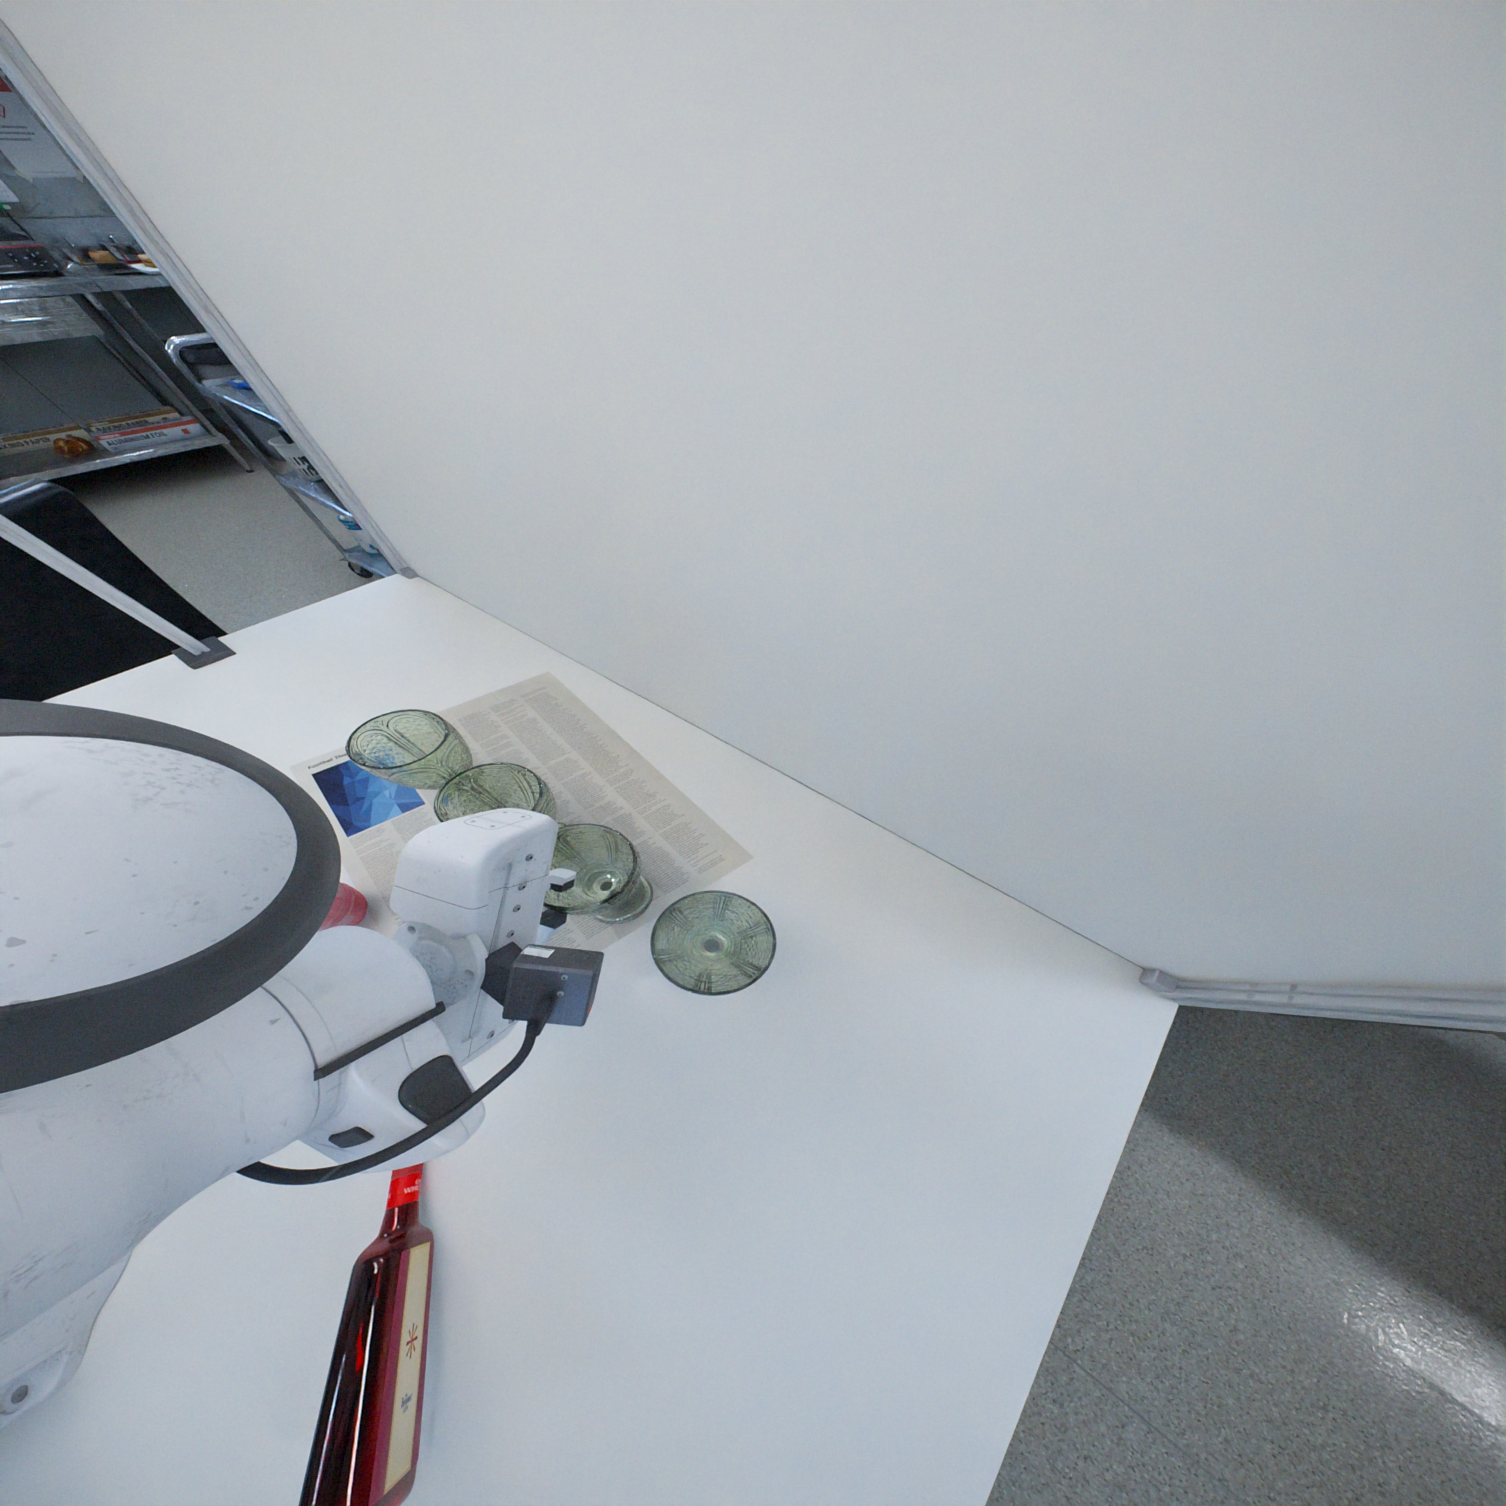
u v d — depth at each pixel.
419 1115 0.177
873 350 0.202
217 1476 0.277
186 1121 0.133
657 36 0.167
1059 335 0.167
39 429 2.420
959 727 0.350
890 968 0.458
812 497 0.273
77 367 2.497
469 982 0.244
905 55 0.141
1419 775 0.208
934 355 0.191
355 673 0.687
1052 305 0.163
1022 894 0.488
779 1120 0.385
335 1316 0.315
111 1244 0.118
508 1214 0.347
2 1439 0.283
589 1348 0.310
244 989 0.109
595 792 0.572
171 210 0.415
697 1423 0.293
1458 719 0.186
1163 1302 0.857
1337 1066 1.090
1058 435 0.189
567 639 0.666
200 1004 0.099
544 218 0.238
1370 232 0.122
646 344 0.258
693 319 0.234
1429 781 0.207
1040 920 0.491
